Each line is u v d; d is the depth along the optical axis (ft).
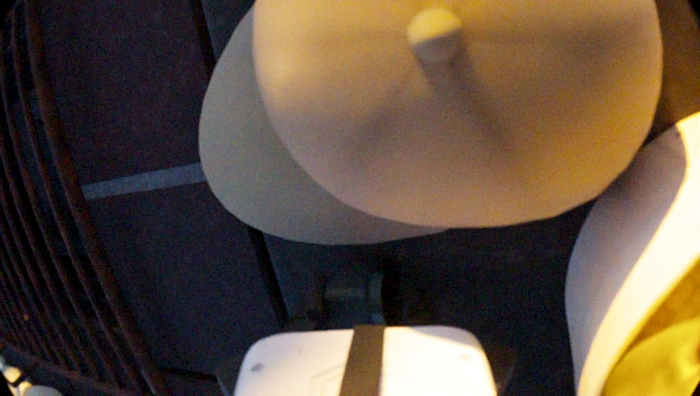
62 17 0.964
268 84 0.514
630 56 0.382
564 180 0.450
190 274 1.102
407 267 0.861
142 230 1.108
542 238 0.747
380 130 0.440
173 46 0.880
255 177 0.793
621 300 0.457
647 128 0.451
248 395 0.490
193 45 0.863
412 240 0.836
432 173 0.450
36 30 0.921
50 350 1.580
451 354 0.531
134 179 1.068
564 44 0.371
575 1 0.359
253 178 0.795
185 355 1.251
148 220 1.086
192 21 0.844
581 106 0.394
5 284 1.513
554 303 0.783
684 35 0.538
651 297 0.393
